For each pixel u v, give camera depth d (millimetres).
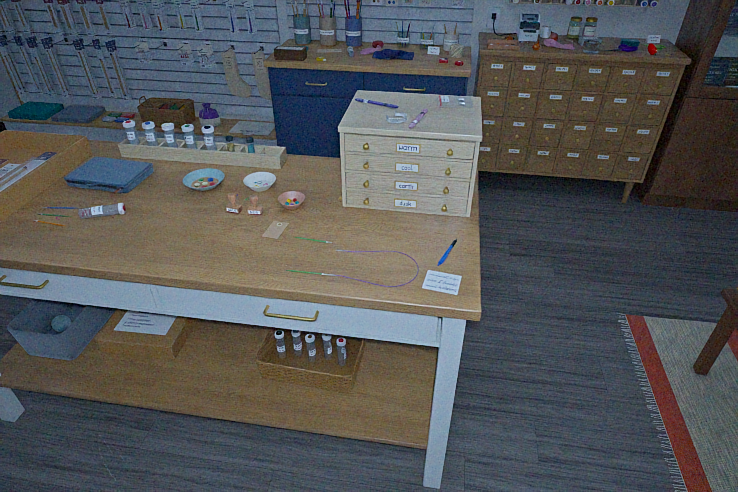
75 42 3549
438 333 1383
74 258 1380
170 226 1505
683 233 3029
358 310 1329
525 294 2591
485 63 2894
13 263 1381
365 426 1722
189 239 1451
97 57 3671
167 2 3367
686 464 1837
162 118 3617
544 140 3106
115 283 1422
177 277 1315
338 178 1742
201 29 3374
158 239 1452
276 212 1567
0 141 1880
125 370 1918
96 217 1546
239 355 1977
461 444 1909
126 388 1851
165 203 1611
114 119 3753
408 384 1863
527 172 3248
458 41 3119
